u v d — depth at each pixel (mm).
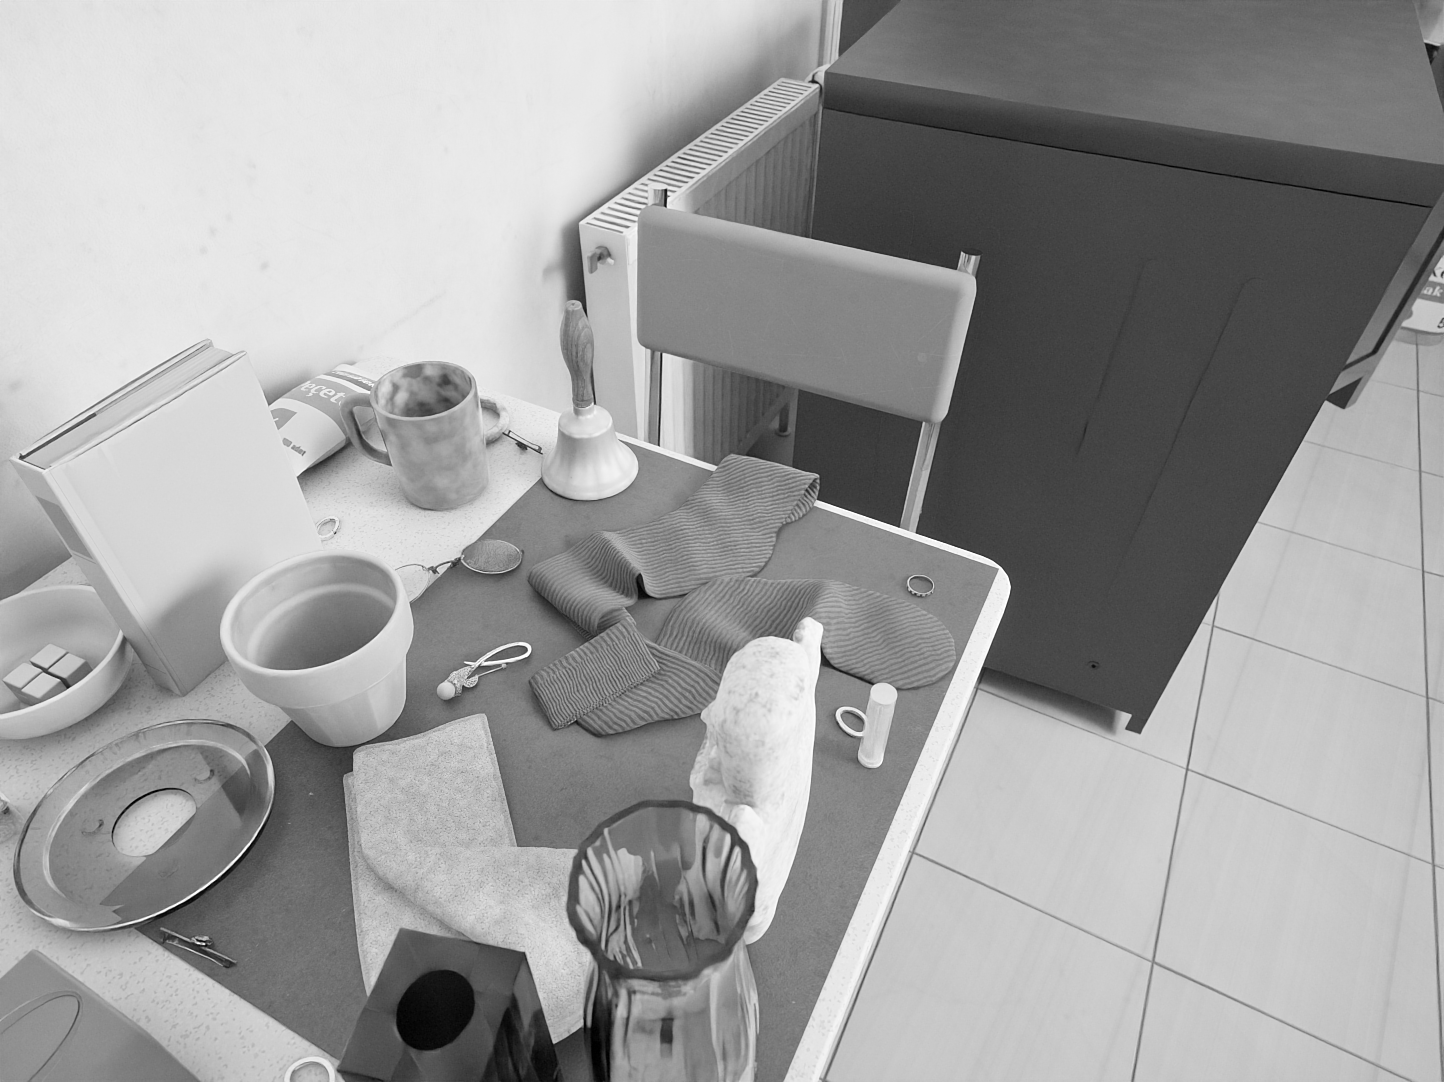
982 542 1373
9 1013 418
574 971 505
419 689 642
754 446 2051
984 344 1173
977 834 1395
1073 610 1385
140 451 545
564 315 705
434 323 1042
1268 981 1253
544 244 1176
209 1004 497
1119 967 1262
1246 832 1407
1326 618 1717
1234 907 1324
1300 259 972
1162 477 1189
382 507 775
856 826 574
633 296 1227
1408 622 1714
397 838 555
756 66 1537
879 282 967
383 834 555
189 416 565
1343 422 2148
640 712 617
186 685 635
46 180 648
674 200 1233
